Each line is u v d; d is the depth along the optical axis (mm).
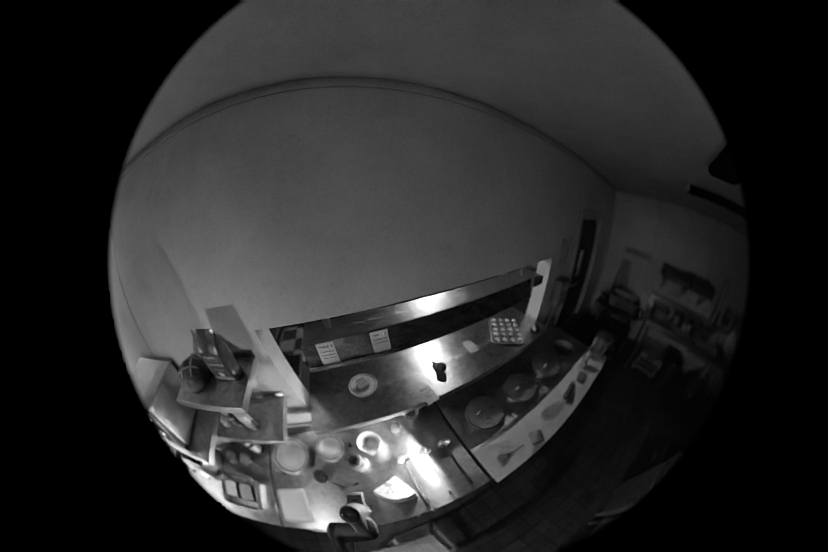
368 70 364
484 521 393
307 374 1284
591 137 659
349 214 550
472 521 414
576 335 2514
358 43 231
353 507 190
